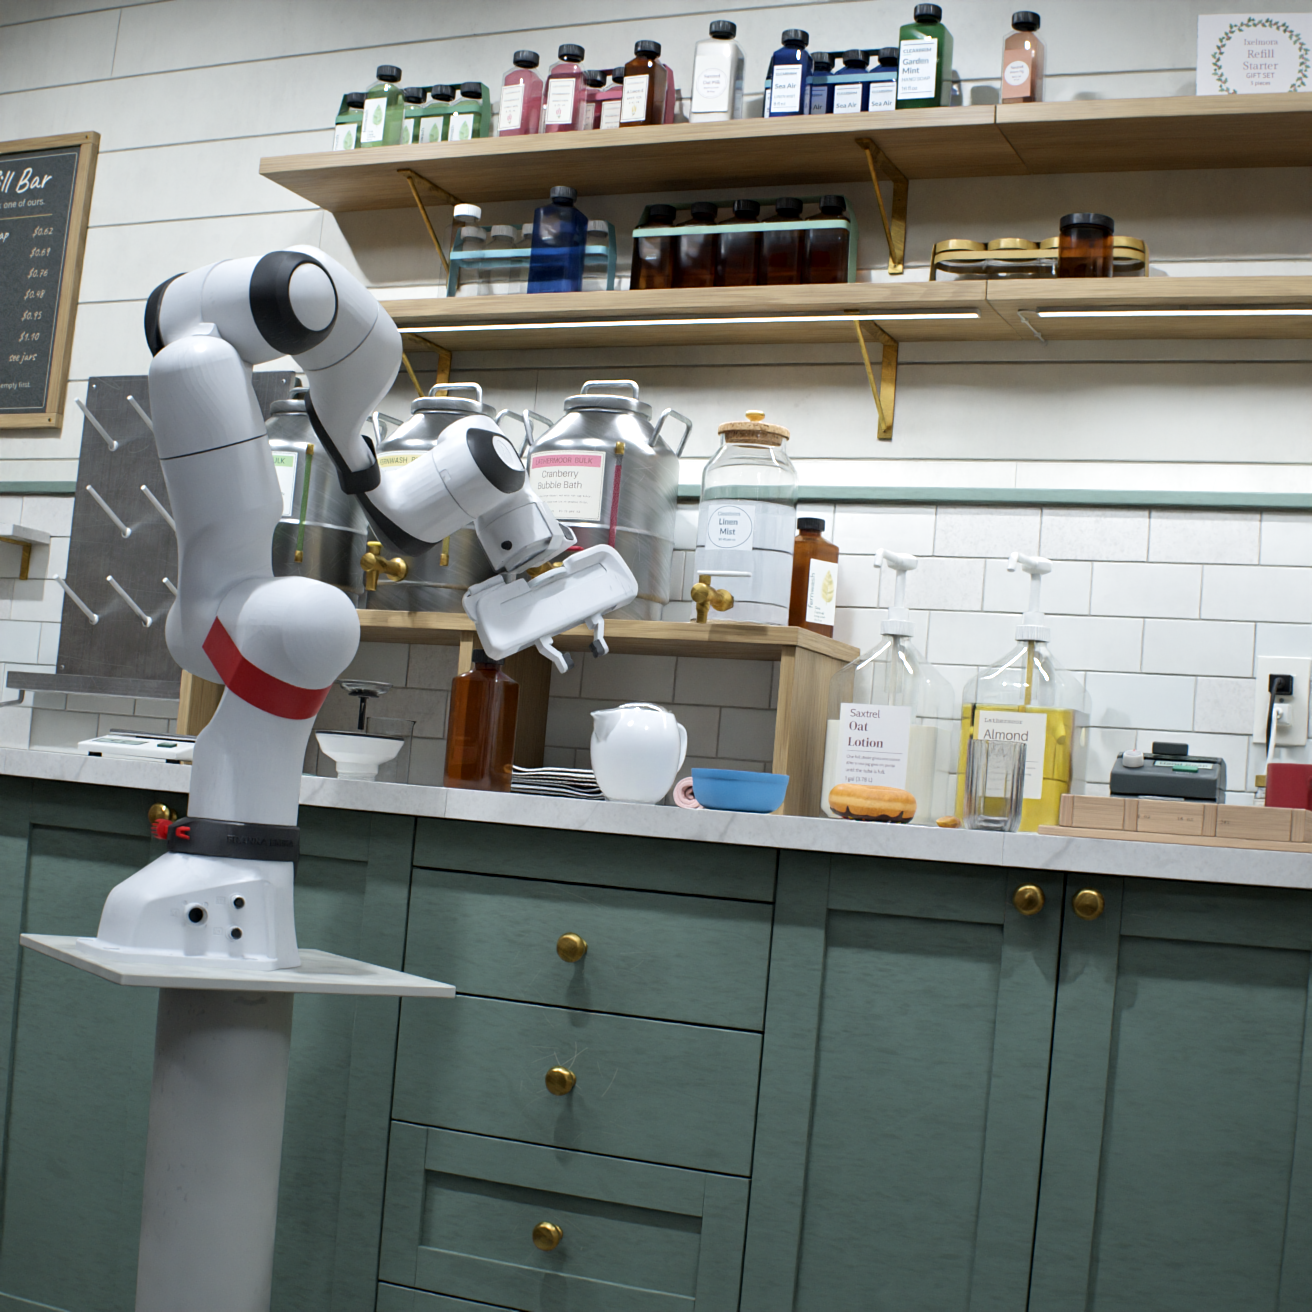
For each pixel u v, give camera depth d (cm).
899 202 288.3
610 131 285.5
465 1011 233.0
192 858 193.6
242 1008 192.5
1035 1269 202.2
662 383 301.4
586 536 272.3
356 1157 236.7
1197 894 200.3
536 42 317.9
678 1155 220.0
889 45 292.5
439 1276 230.4
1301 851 195.9
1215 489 265.4
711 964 221.1
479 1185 230.5
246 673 193.6
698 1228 218.8
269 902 193.7
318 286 196.4
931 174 285.1
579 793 272.8
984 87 285.6
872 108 284.3
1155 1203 198.8
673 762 232.2
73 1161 255.1
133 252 347.2
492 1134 229.7
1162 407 269.7
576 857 229.4
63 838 261.5
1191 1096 198.7
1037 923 206.7
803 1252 213.5
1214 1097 197.7
